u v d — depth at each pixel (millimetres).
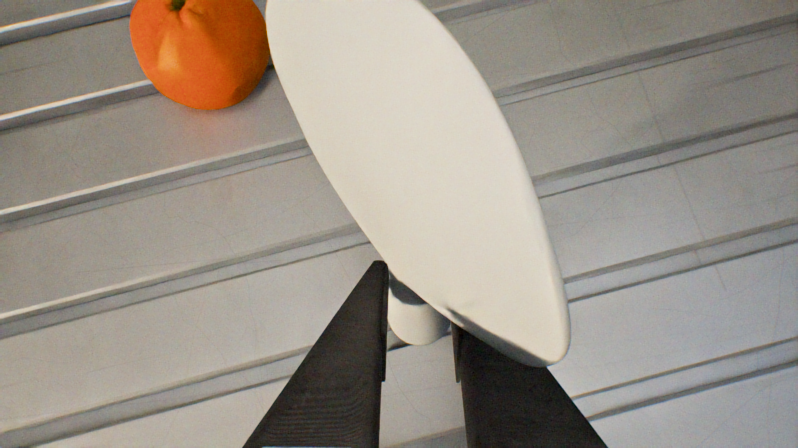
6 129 325
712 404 268
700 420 266
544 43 316
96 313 288
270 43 125
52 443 273
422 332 244
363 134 103
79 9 330
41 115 321
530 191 84
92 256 294
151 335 284
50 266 294
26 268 294
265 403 274
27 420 276
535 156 300
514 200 86
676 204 291
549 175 299
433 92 86
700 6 318
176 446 271
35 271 293
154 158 306
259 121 310
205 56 272
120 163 306
